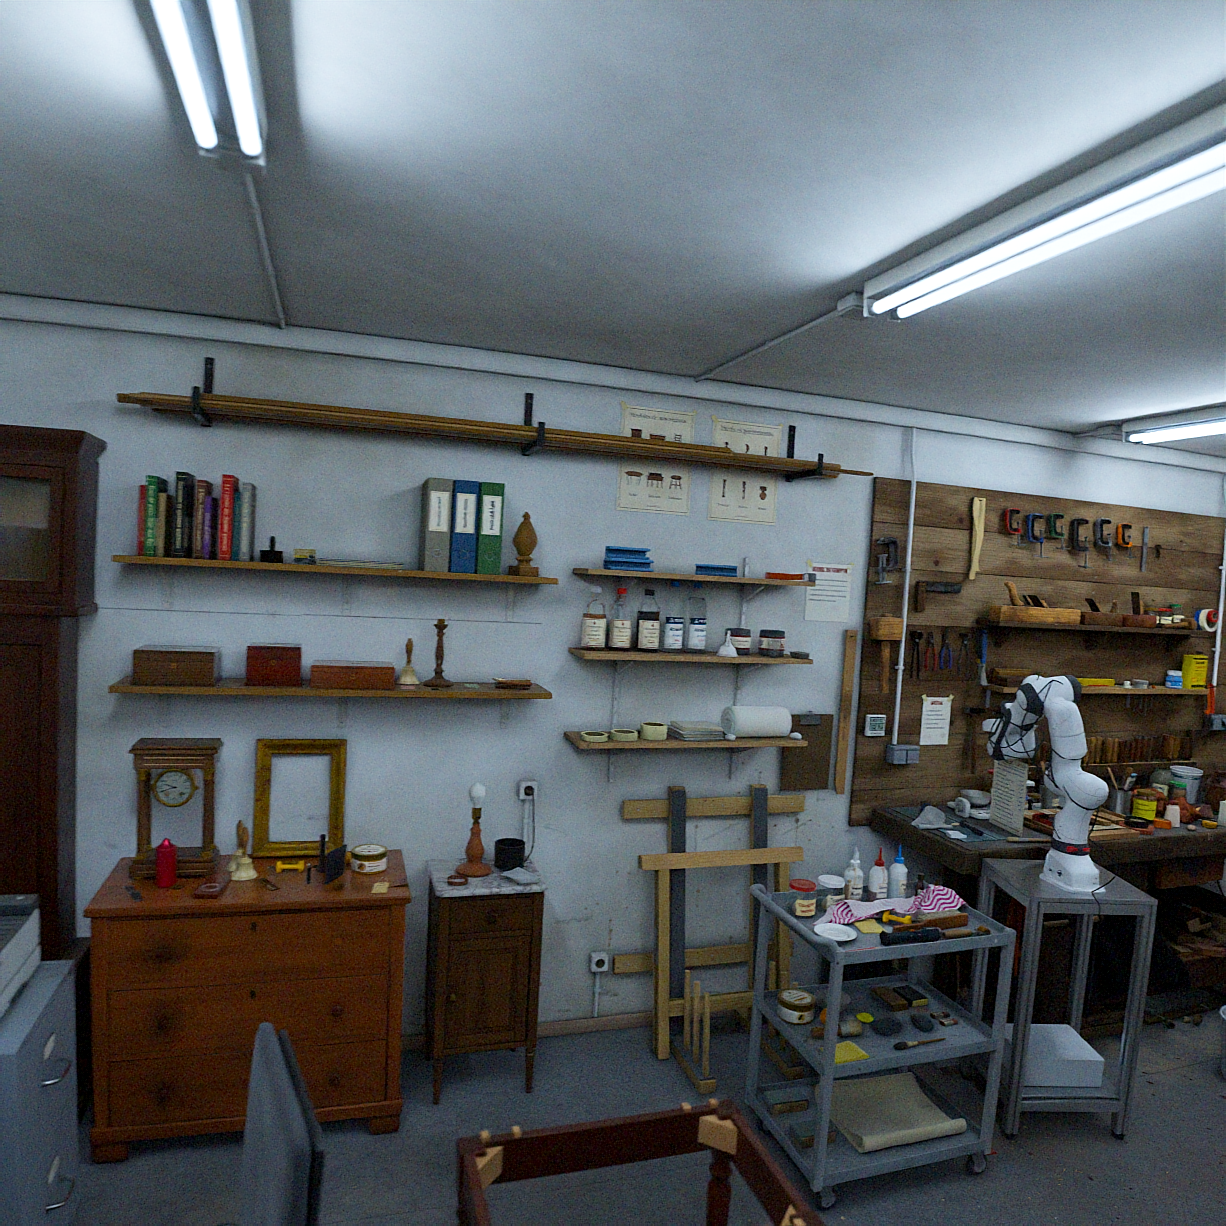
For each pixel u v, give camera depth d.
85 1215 2.201
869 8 1.090
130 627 2.774
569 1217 2.351
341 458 2.944
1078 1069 2.842
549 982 3.302
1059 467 3.900
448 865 3.020
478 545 2.875
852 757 3.654
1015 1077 2.766
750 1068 2.772
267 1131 1.441
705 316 2.501
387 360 2.959
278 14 1.167
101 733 2.767
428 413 3.024
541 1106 2.861
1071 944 3.445
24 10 1.158
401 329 2.824
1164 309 2.144
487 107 1.402
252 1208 1.508
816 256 1.979
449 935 2.804
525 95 1.360
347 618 2.985
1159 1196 2.504
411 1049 3.140
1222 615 4.269
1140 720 4.134
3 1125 1.777
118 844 2.803
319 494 2.930
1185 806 3.633
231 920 2.471
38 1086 1.931
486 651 3.143
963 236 1.777
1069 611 3.778
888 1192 2.510
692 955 3.441
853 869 2.763
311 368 2.894
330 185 1.733
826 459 3.521
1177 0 1.013
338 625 2.978
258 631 2.898
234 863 2.721
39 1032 1.942
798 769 3.557
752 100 1.336
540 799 3.243
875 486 3.582
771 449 3.440
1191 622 4.008
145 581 2.779
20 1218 1.796
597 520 3.239
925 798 3.760
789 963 3.381
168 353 2.754
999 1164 2.652
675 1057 3.201
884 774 3.685
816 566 3.537
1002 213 1.668
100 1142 2.385
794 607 3.520
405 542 3.029
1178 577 4.153
